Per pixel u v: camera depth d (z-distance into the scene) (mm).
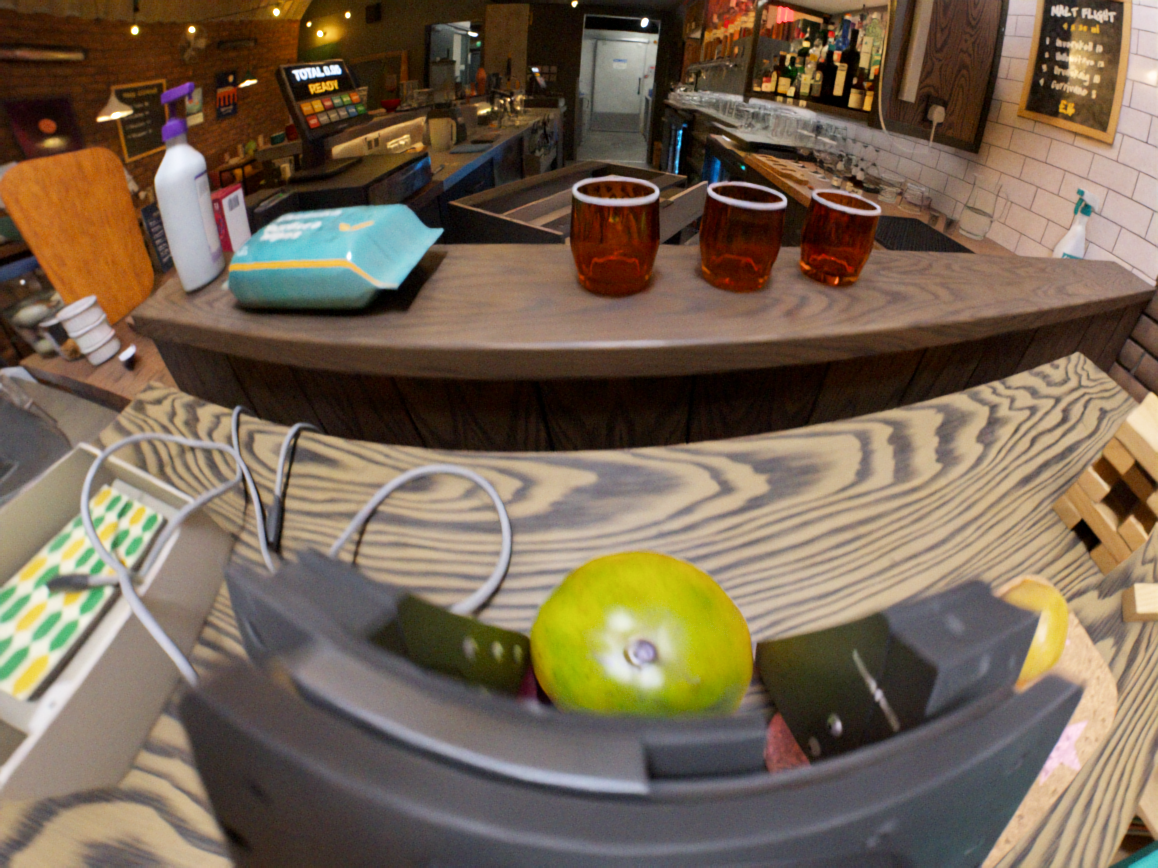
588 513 172
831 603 142
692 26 3653
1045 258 558
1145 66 517
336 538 102
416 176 922
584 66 7466
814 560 164
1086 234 784
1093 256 765
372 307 205
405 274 210
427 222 1044
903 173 1534
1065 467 214
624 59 7575
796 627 131
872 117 1002
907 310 315
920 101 1008
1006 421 264
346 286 177
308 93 567
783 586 150
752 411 307
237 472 81
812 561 163
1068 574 133
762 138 1853
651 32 9768
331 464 137
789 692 67
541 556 144
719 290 303
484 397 232
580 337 226
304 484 115
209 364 129
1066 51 747
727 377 280
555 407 253
